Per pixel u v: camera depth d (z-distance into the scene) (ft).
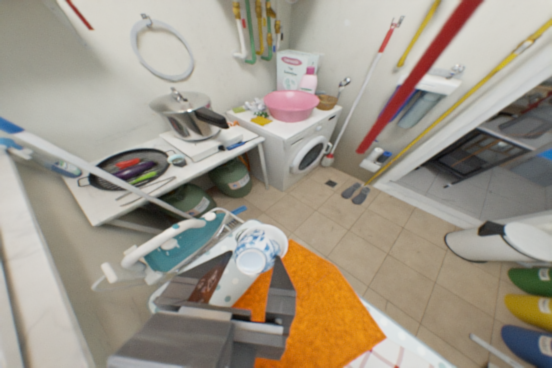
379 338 1.132
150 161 2.481
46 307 0.917
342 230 4.381
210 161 2.641
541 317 2.888
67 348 0.814
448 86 2.336
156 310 1.224
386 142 3.956
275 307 0.431
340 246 4.103
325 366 1.045
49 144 1.217
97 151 2.551
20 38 1.543
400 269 3.780
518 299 3.246
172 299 0.426
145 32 2.054
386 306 3.327
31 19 1.518
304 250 1.536
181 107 2.060
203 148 2.568
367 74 3.149
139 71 2.259
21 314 0.896
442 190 5.341
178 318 0.258
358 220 4.583
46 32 1.611
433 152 4.048
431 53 0.173
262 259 0.721
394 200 5.050
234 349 0.365
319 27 3.056
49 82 1.820
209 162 2.625
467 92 2.417
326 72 3.588
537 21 1.804
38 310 0.908
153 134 2.949
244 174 4.052
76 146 2.341
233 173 3.838
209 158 2.688
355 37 2.848
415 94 2.930
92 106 2.178
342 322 1.186
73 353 0.803
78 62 1.861
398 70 2.827
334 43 3.100
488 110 2.952
